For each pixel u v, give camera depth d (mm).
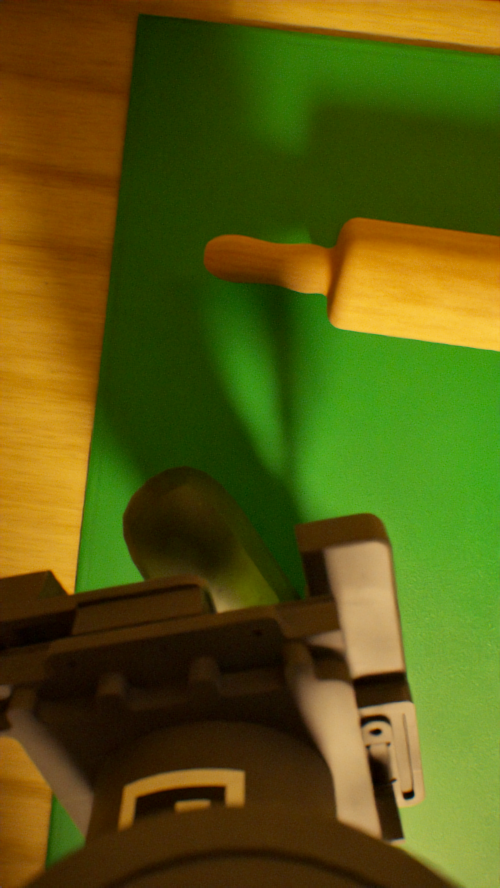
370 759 176
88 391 277
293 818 59
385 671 166
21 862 292
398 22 264
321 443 274
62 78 269
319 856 56
